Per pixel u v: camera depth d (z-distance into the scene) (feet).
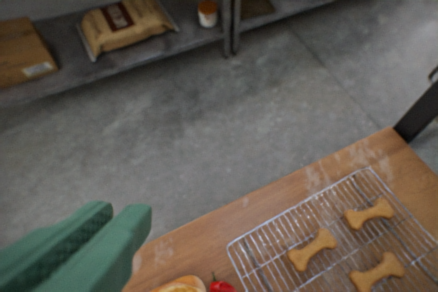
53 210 5.009
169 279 1.811
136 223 0.418
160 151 5.614
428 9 7.850
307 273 1.838
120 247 0.338
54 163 5.459
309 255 1.765
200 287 1.689
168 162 5.495
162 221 4.931
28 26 5.400
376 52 7.059
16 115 5.998
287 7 6.702
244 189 5.237
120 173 5.371
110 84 6.454
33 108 6.094
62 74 5.580
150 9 5.953
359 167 2.218
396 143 2.330
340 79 6.609
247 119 6.023
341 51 7.067
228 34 6.305
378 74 6.697
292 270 1.846
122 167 5.433
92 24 5.755
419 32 7.418
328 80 6.590
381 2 8.035
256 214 2.024
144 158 5.533
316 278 1.739
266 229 1.973
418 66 6.831
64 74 5.581
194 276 1.735
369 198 2.094
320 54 7.009
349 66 6.817
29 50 5.104
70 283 0.269
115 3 6.084
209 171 5.410
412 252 1.823
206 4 6.137
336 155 2.269
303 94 6.377
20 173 5.352
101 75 5.649
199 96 6.318
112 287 0.312
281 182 2.147
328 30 7.449
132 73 6.629
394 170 2.209
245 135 5.822
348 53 7.034
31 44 5.174
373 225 1.907
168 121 5.973
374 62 6.889
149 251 1.893
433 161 2.622
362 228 1.985
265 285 1.801
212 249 1.903
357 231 1.975
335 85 6.517
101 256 0.313
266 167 5.466
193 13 6.556
